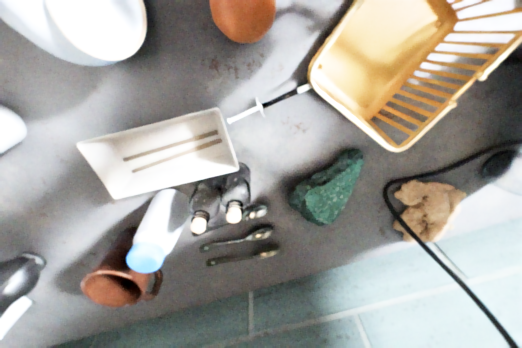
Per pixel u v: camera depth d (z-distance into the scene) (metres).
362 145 0.315
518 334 0.301
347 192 0.323
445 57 0.265
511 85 0.287
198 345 0.427
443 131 0.313
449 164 0.340
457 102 0.293
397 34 0.247
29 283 0.341
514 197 0.383
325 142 0.309
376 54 0.256
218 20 0.199
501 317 0.320
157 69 0.251
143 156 0.295
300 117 0.289
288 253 0.413
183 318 0.487
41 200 0.323
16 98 0.256
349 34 0.244
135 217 0.350
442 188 0.329
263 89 0.269
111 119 0.274
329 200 0.323
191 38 0.239
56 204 0.328
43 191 0.316
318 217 0.332
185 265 0.410
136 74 0.252
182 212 0.310
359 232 0.399
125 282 0.341
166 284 0.433
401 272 0.417
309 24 0.240
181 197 0.324
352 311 0.392
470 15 0.246
